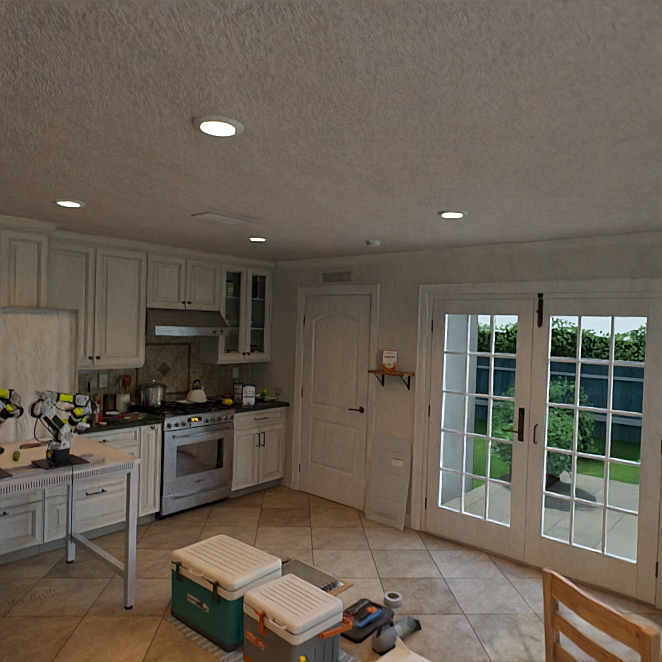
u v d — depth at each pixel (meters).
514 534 3.983
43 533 3.805
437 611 3.245
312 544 4.169
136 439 4.319
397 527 4.550
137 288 4.585
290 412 5.594
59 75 1.440
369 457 4.868
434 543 4.265
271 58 1.310
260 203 2.919
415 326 4.573
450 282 4.352
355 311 5.015
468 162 2.080
